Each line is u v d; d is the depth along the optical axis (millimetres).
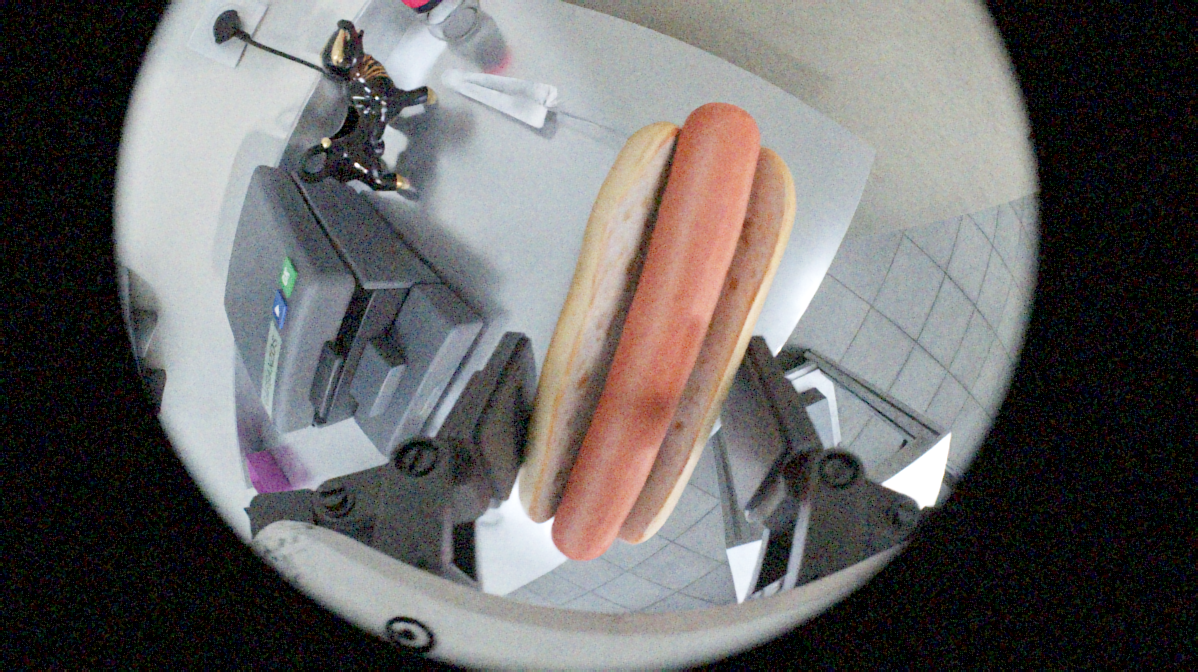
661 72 276
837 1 220
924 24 150
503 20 339
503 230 299
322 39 308
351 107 301
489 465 55
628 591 868
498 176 308
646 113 275
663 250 67
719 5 356
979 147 175
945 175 262
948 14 114
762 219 67
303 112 329
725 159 61
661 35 281
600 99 289
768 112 245
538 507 67
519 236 294
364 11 321
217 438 309
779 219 63
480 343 291
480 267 301
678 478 65
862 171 214
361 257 239
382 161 362
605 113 286
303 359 185
